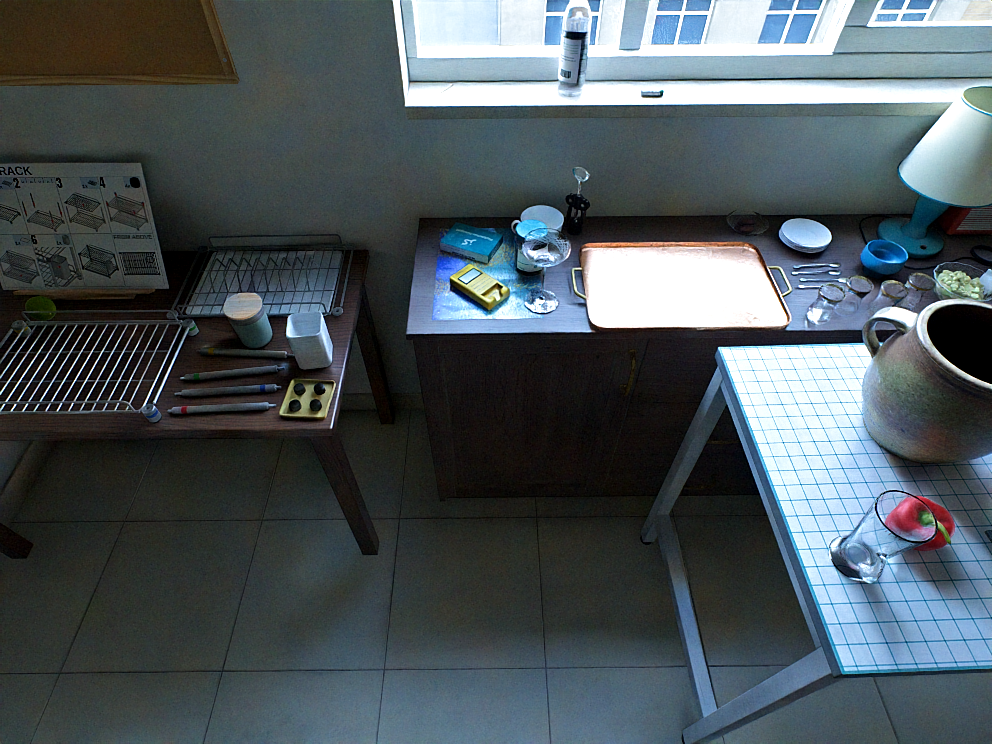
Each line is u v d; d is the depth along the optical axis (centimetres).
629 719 151.6
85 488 195.3
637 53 130.6
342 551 180.9
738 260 138.4
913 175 127.8
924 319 89.1
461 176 141.8
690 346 129.7
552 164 139.5
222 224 152.1
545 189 144.8
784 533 92.4
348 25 115.4
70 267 143.2
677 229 146.9
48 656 161.8
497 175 141.7
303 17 114.3
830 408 106.5
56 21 113.4
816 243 139.5
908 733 149.4
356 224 152.5
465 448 162.7
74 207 137.7
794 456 100.0
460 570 177.0
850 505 94.1
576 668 159.6
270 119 130.2
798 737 148.9
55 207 137.7
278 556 180.0
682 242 141.0
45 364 131.9
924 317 89.4
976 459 99.5
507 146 135.8
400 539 183.4
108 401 116.2
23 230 139.7
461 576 175.8
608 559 179.0
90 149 135.5
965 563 87.9
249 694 155.6
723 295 130.7
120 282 144.8
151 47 117.2
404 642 163.8
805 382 110.4
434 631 165.7
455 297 131.0
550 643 163.5
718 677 157.9
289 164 138.9
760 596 171.7
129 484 196.2
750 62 131.1
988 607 83.8
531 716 152.1
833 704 153.7
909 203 148.9
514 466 170.5
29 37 115.5
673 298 130.1
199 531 185.3
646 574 176.0
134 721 151.7
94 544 182.7
